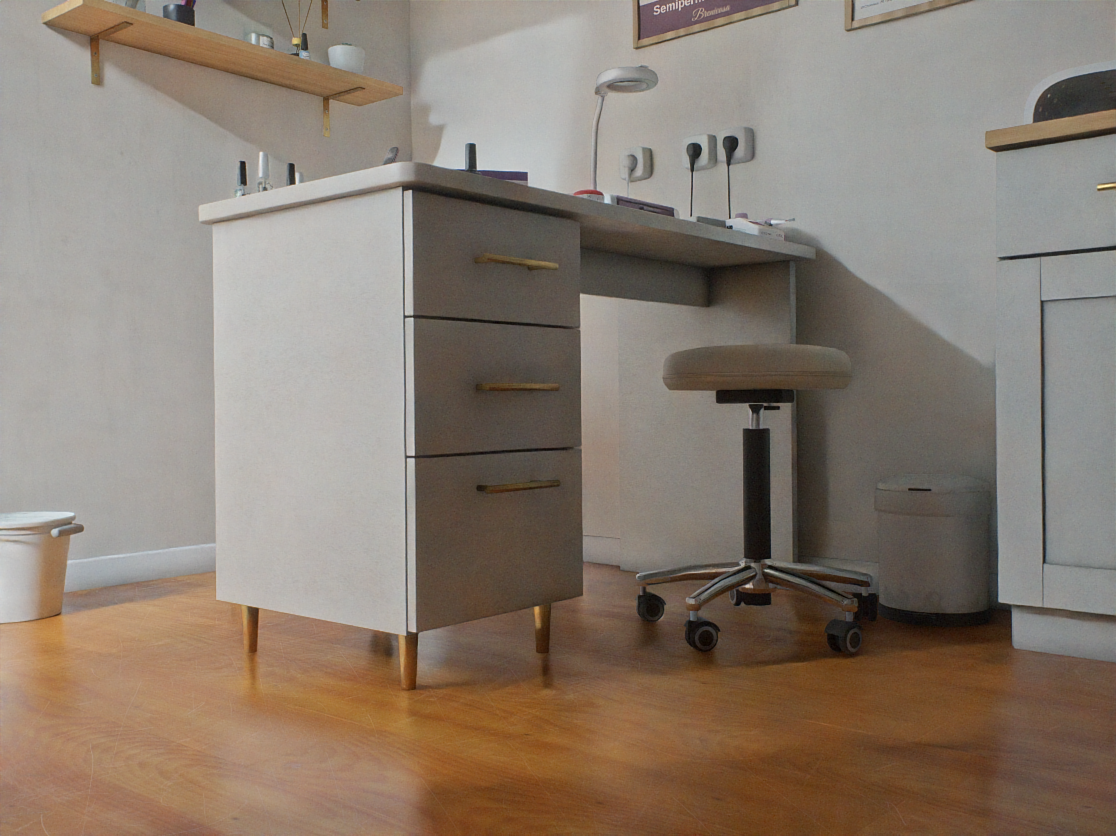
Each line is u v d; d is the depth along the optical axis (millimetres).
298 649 1895
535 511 1753
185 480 2750
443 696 1581
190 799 1184
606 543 2849
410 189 1579
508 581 1704
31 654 1889
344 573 1657
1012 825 1095
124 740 1396
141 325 2663
